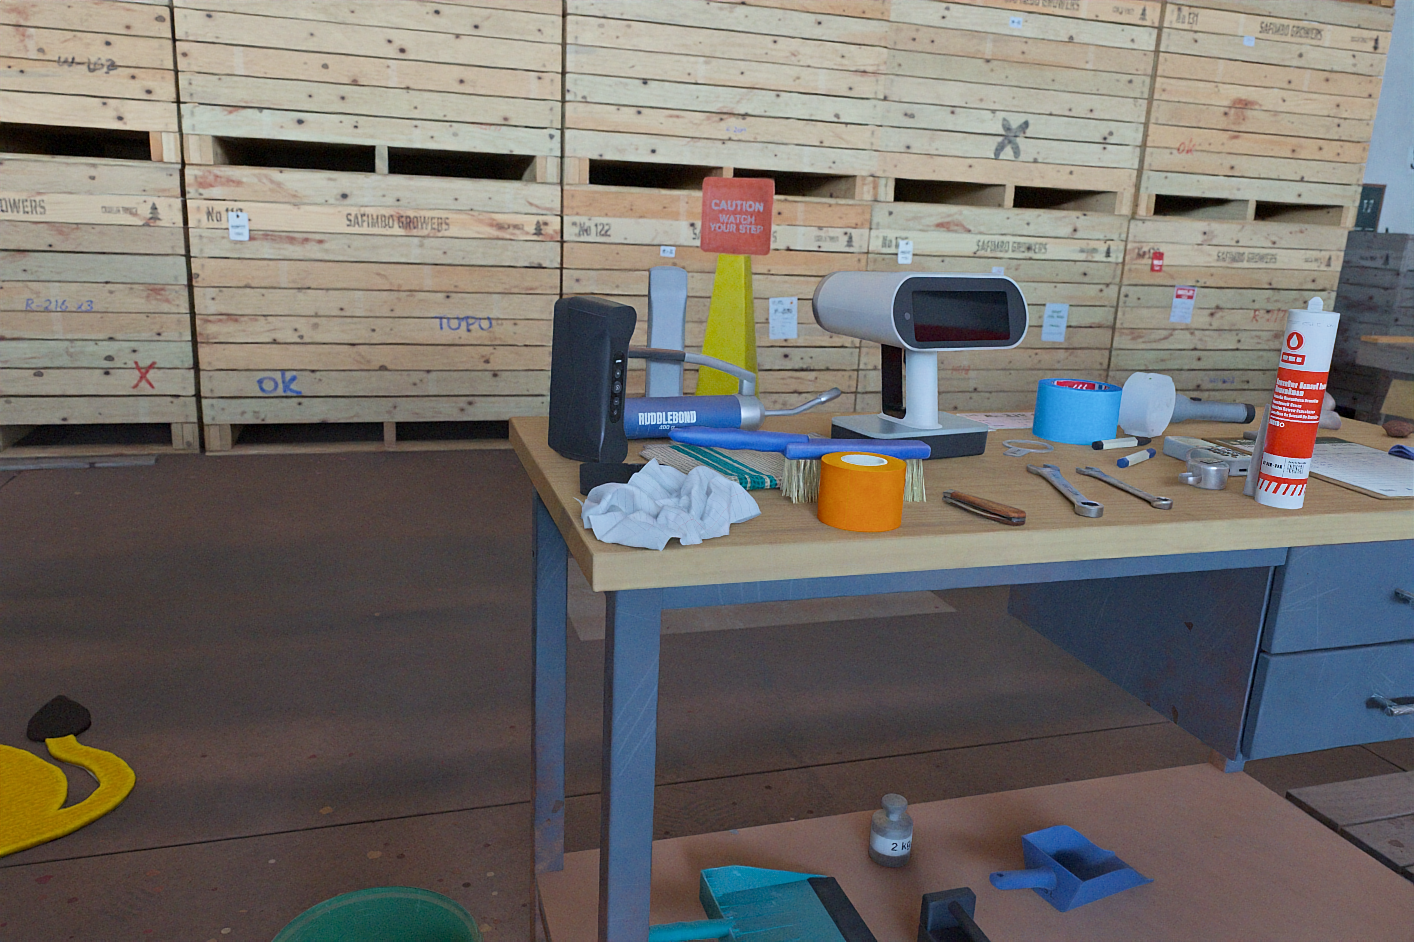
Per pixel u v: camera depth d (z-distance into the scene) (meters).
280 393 4.758
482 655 2.806
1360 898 1.612
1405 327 6.518
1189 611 1.358
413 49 4.589
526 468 1.290
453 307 4.891
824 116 5.173
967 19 5.299
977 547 1.018
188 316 4.608
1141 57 5.650
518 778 2.219
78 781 2.128
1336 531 1.158
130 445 4.745
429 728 2.408
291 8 4.410
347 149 5.286
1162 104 5.738
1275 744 1.276
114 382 4.584
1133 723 2.604
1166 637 1.400
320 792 2.131
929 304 1.223
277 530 3.742
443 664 2.740
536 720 1.509
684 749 2.372
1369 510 1.174
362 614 3.037
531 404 5.118
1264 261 6.248
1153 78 5.708
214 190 4.472
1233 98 5.865
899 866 1.633
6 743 2.256
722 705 2.591
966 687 2.758
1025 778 2.320
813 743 2.427
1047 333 5.927
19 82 4.187
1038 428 1.488
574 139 4.843
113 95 4.293
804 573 0.967
